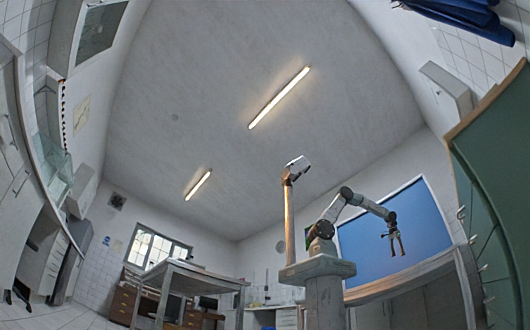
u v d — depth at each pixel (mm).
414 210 1629
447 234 1217
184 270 1103
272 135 3018
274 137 3043
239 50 2147
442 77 898
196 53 2159
